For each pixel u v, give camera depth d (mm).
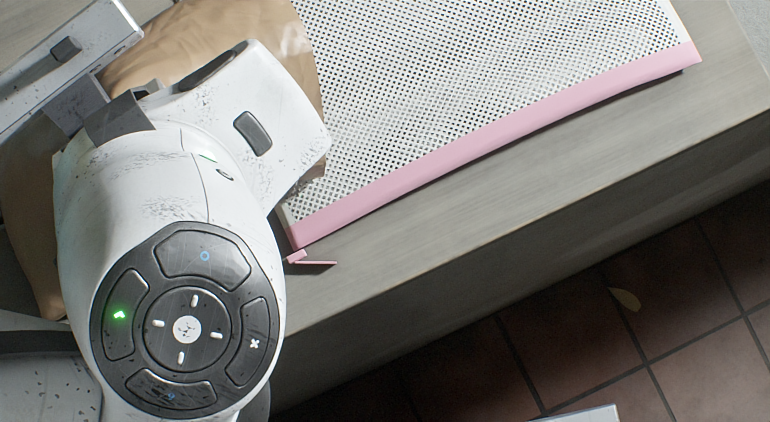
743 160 1384
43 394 512
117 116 567
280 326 487
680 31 878
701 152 1119
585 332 1826
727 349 1819
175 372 474
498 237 869
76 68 607
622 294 1830
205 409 481
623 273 1839
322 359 1340
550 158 875
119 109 567
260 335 481
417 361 1822
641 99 882
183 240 472
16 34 895
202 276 472
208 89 596
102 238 478
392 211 871
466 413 1809
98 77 769
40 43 606
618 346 1822
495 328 1828
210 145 581
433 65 883
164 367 477
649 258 1842
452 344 1826
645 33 869
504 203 871
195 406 478
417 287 1104
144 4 898
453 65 881
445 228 868
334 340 1212
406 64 888
